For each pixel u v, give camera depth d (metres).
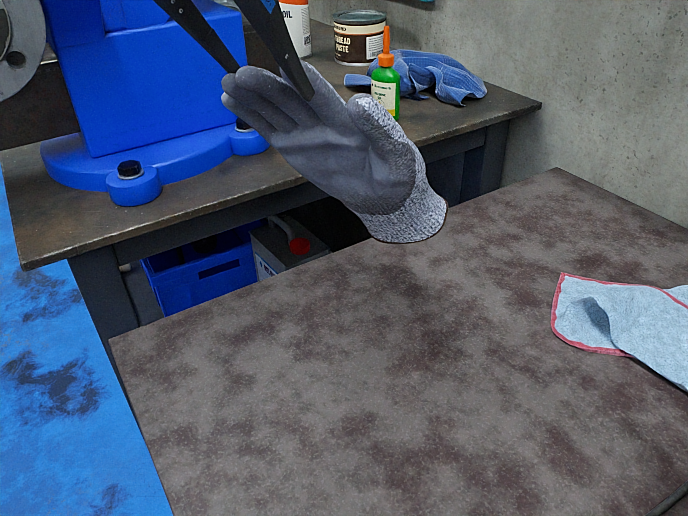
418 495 0.409
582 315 0.539
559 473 0.420
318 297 0.603
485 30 0.886
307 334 0.556
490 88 0.881
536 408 0.471
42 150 0.671
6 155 0.729
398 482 0.419
